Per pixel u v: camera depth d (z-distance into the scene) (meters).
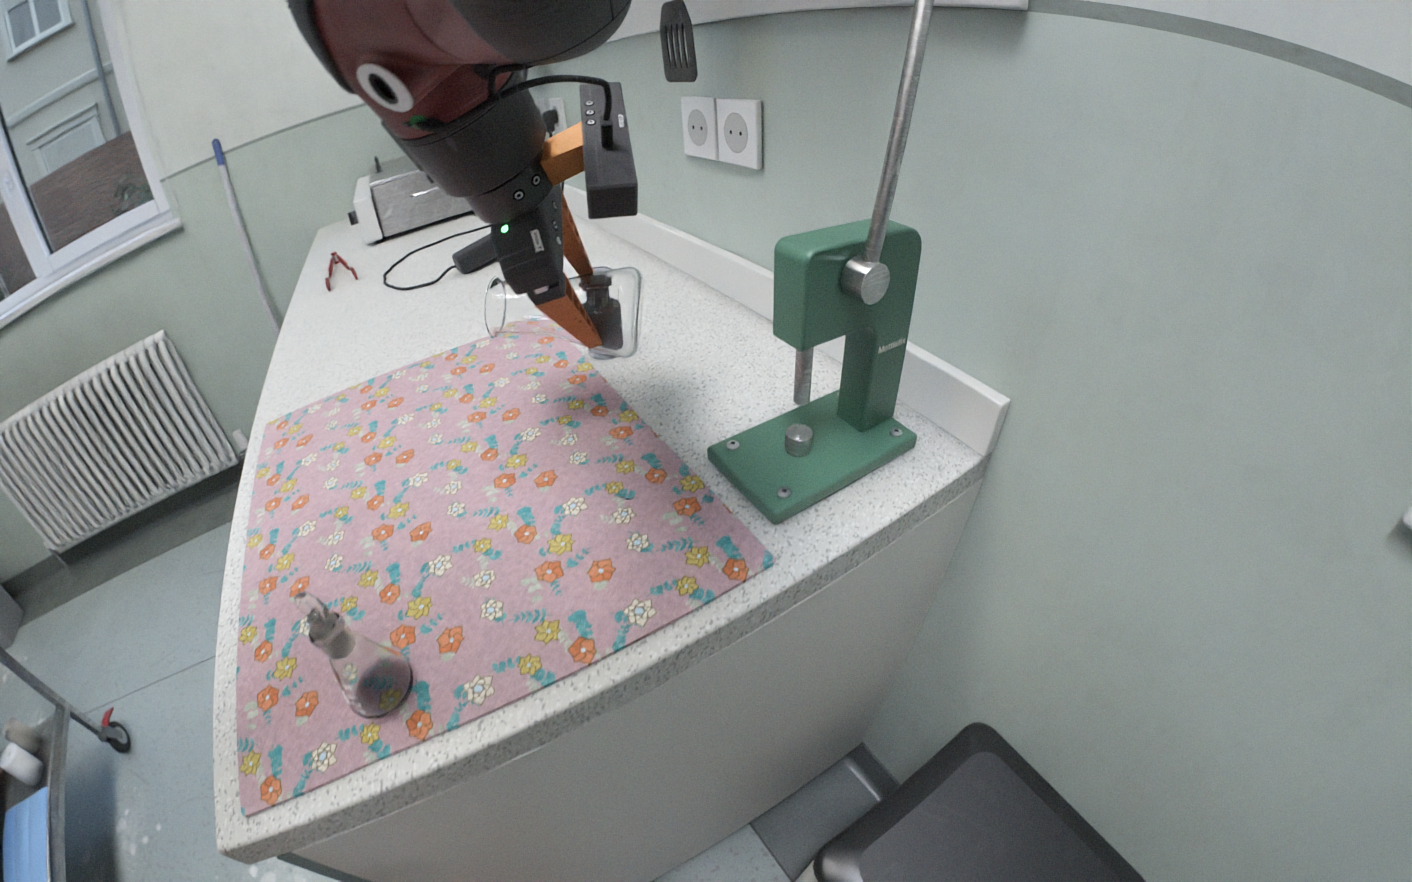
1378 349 0.157
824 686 0.567
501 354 0.655
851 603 0.462
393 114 0.226
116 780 0.831
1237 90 0.179
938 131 0.382
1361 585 0.188
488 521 0.431
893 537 0.433
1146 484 0.336
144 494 1.476
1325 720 0.213
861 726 0.843
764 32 0.488
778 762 0.671
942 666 0.650
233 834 0.221
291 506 0.456
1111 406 0.345
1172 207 0.249
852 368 0.451
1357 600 0.191
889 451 0.455
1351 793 0.184
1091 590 0.410
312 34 0.171
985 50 0.310
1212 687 0.309
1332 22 0.110
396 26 0.152
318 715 0.292
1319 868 0.199
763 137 0.571
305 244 1.569
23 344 1.022
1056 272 0.347
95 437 1.268
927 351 0.498
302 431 0.557
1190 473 0.299
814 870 0.436
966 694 0.621
